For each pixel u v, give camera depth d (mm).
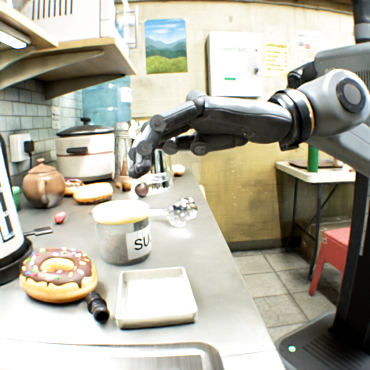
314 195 2377
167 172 866
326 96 302
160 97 2126
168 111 285
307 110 298
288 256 2278
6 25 431
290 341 1009
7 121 823
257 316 290
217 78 1980
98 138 979
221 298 328
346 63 675
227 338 260
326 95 302
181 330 274
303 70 821
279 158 2288
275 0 2015
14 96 860
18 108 893
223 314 298
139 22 1992
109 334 266
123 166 828
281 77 2151
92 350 237
